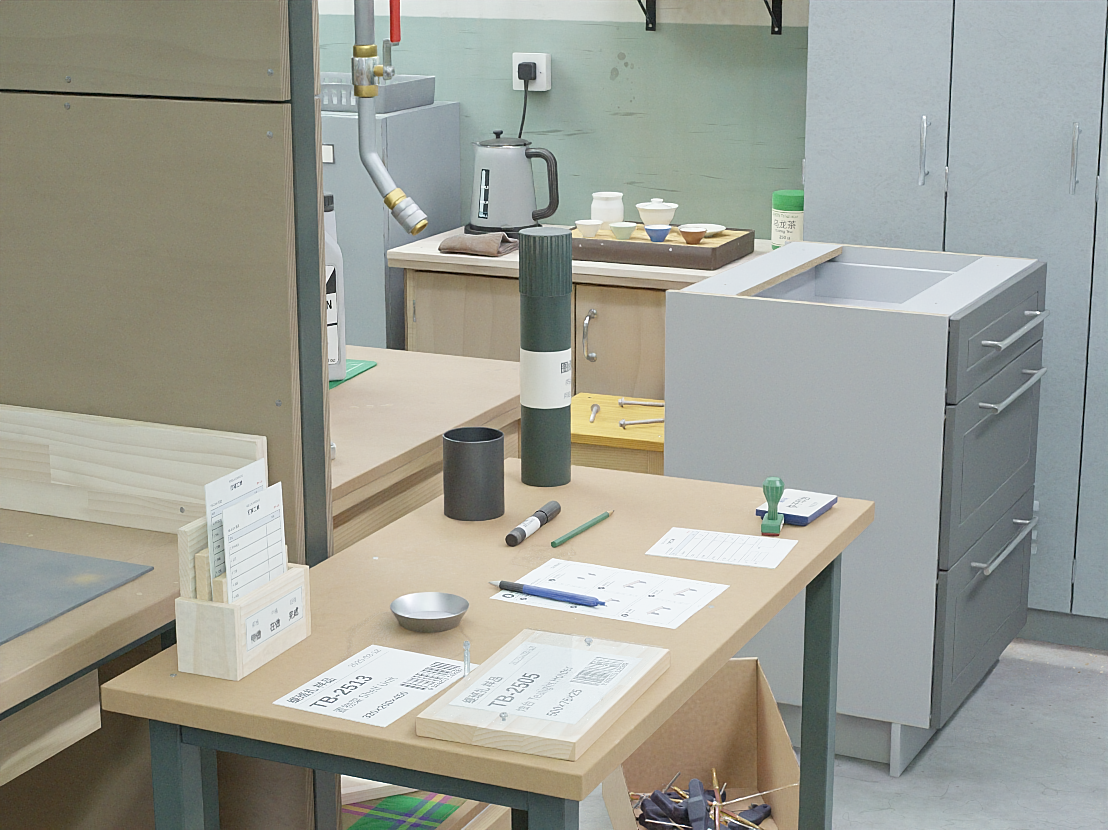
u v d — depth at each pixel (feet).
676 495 8.346
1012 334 11.755
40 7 7.483
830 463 11.637
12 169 7.699
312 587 7.260
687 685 6.443
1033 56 13.030
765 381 11.703
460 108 16.385
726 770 11.700
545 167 16.197
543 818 5.925
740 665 11.551
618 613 6.990
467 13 16.174
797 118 15.266
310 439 7.543
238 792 7.923
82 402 7.809
